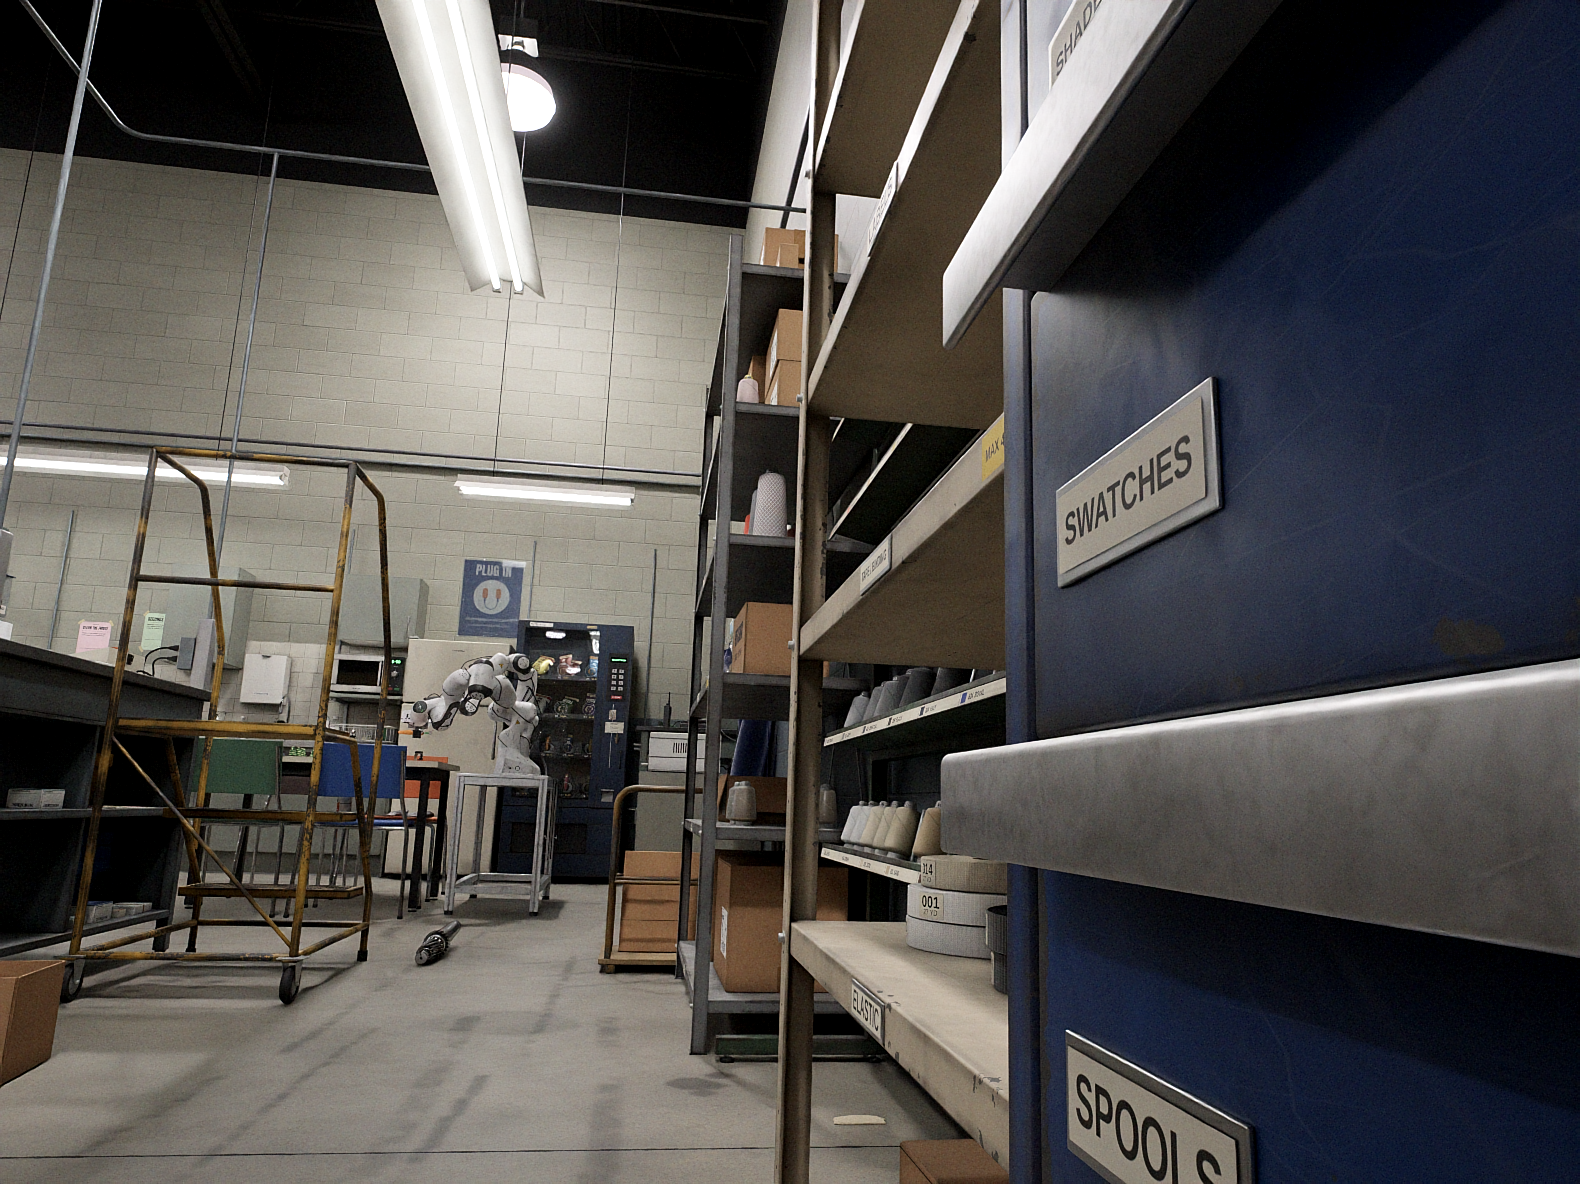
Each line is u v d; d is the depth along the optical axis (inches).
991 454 19.74
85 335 323.21
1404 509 5.77
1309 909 4.55
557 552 332.03
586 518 335.48
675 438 344.94
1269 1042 6.69
